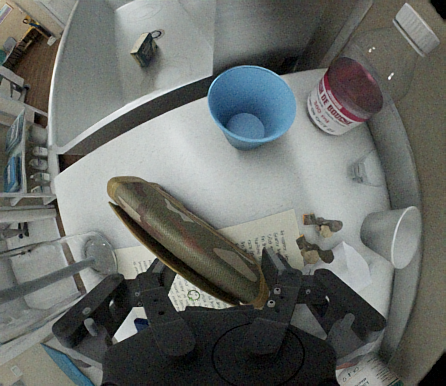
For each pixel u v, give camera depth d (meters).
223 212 0.197
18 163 0.723
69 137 0.274
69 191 0.222
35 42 1.567
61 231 1.228
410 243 0.110
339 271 0.135
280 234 0.189
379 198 0.175
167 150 0.207
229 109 0.181
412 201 0.124
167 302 0.064
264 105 0.168
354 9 0.085
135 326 0.189
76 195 0.220
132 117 0.239
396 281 0.152
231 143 0.181
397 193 0.152
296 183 0.190
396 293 0.146
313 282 0.081
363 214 0.178
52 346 0.477
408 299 0.110
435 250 0.081
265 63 0.207
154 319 0.053
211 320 0.060
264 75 0.130
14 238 1.354
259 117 0.192
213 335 0.051
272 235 0.190
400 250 0.121
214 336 0.050
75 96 0.305
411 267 0.120
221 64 0.189
